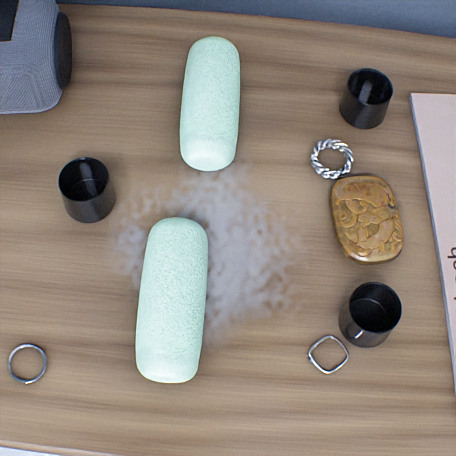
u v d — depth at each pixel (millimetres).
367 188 398
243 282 386
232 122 396
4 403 352
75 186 402
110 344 368
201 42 415
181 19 463
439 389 364
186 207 404
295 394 361
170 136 423
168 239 358
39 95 398
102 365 363
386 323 375
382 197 396
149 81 440
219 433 351
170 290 346
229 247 394
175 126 426
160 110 431
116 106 431
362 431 353
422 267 393
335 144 418
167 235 359
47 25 382
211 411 356
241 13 497
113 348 368
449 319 375
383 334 352
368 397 361
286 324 377
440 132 427
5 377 358
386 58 456
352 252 384
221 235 396
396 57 457
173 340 336
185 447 347
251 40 457
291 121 431
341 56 454
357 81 428
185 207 404
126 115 429
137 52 449
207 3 490
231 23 463
